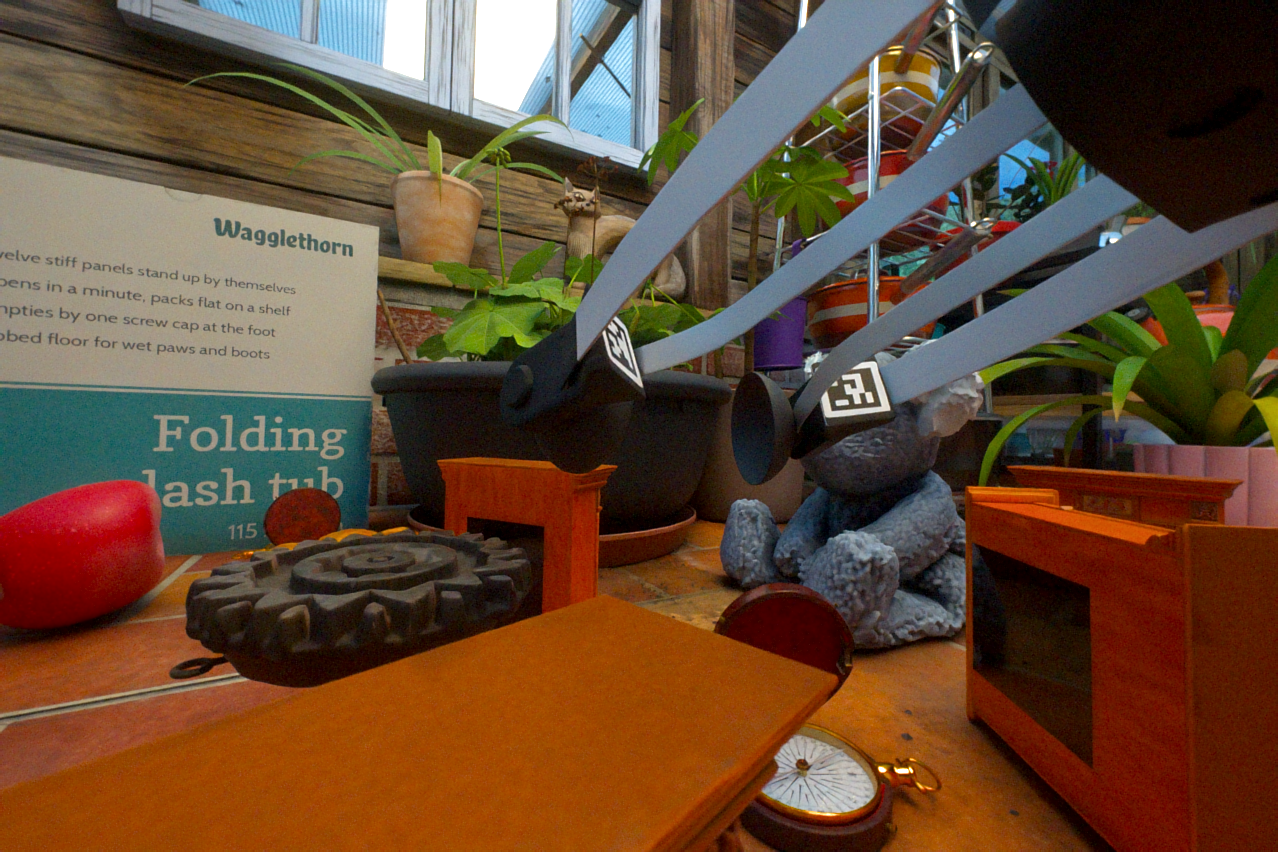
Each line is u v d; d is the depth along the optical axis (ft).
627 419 0.443
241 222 1.604
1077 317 0.355
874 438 1.095
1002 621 0.656
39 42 2.078
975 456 2.258
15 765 0.602
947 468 2.263
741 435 0.642
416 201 2.385
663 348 0.400
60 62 2.095
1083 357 2.397
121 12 2.096
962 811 0.560
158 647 0.915
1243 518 1.740
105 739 0.653
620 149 3.218
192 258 1.544
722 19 3.407
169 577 1.322
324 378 1.708
